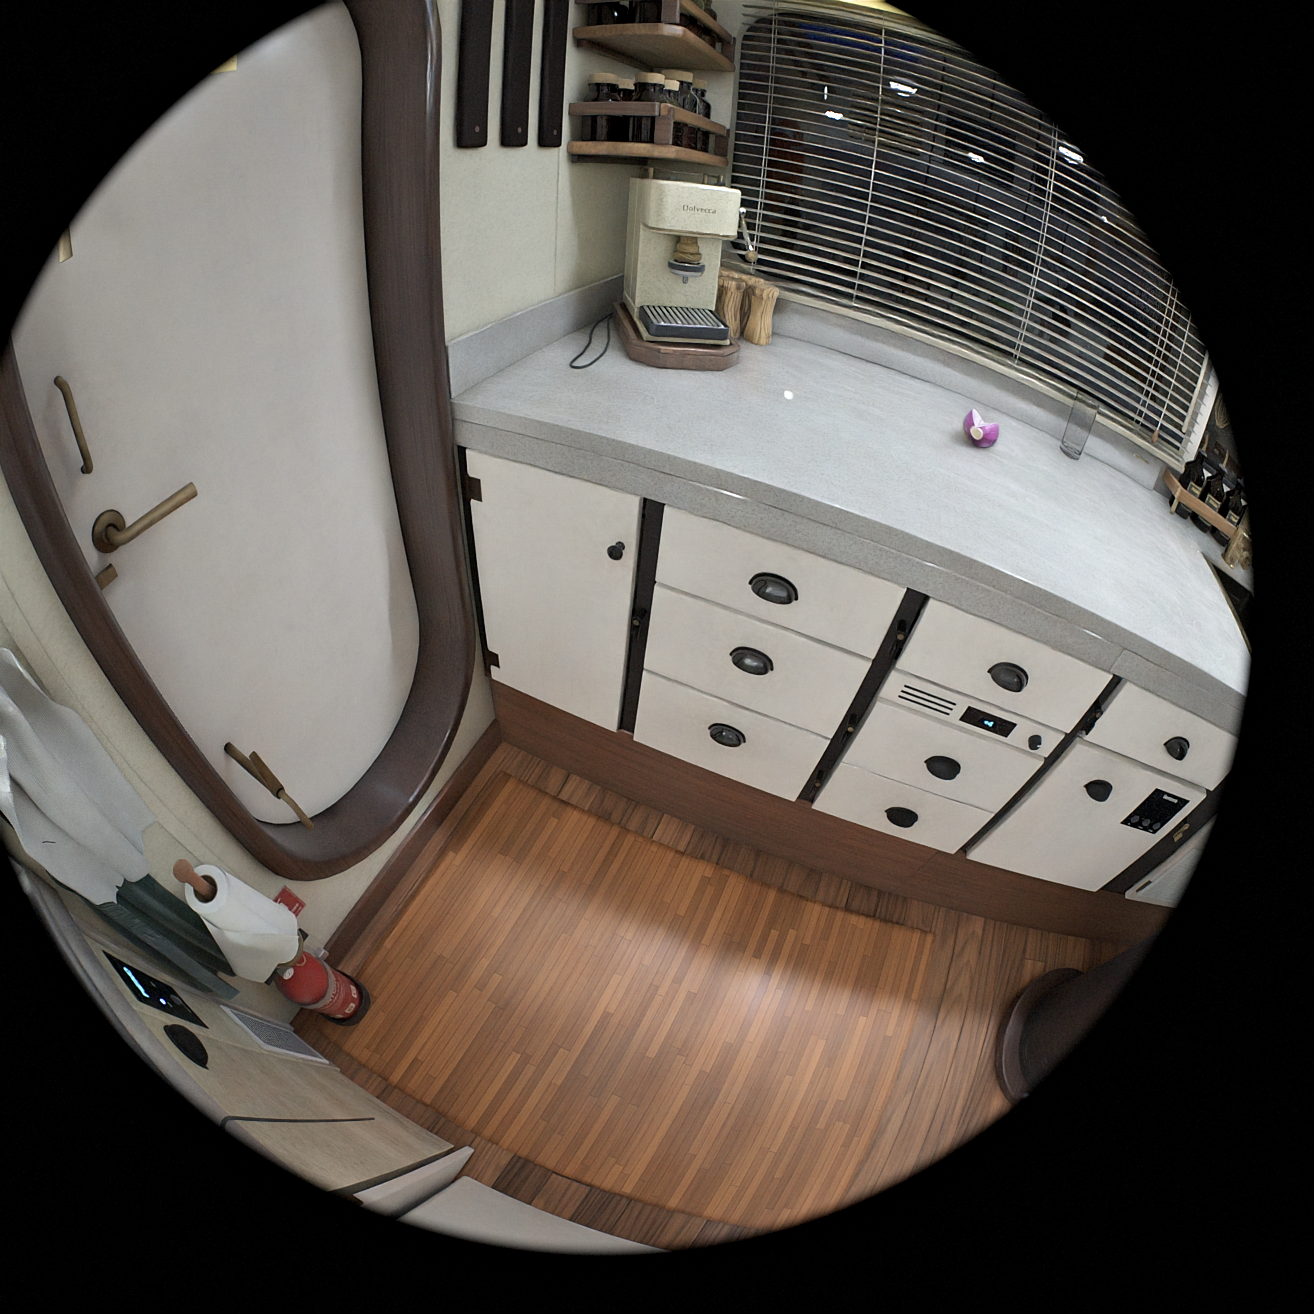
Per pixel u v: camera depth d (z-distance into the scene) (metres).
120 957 0.419
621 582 0.924
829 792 1.001
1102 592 0.592
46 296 0.290
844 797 0.991
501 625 1.134
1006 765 0.770
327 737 0.994
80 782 0.392
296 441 0.729
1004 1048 0.766
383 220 0.652
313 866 0.840
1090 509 0.771
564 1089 0.843
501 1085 0.839
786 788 1.048
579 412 0.825
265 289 0.570
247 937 0.557
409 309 0.732
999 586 0.622
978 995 0.923
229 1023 0.562
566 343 1.064
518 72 0.613
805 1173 0.657
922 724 0.810
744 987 1.021
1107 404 0.947
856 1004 0.964
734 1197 0.632
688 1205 0.625
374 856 1.069
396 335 0.770
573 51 0.702
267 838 0.718
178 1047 0.332
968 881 1.023
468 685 1.198
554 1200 0.637
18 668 0.312
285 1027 0.820
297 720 0.903
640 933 1.122
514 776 1.413
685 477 0.756
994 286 2.278
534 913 1.147
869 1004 0.959
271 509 0.728
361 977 0.981
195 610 0.643
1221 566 0.704
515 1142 0.739
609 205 1.064
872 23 0.651
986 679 0.708
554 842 1.282
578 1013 0.977
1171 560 0.686
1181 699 0.522
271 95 0.403
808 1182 0.637
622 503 0.831
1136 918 0.822
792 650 0.848
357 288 0.713
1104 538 0.702
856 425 0.870
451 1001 0.972
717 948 1.094
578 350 1.034
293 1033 0.815
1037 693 0.673
